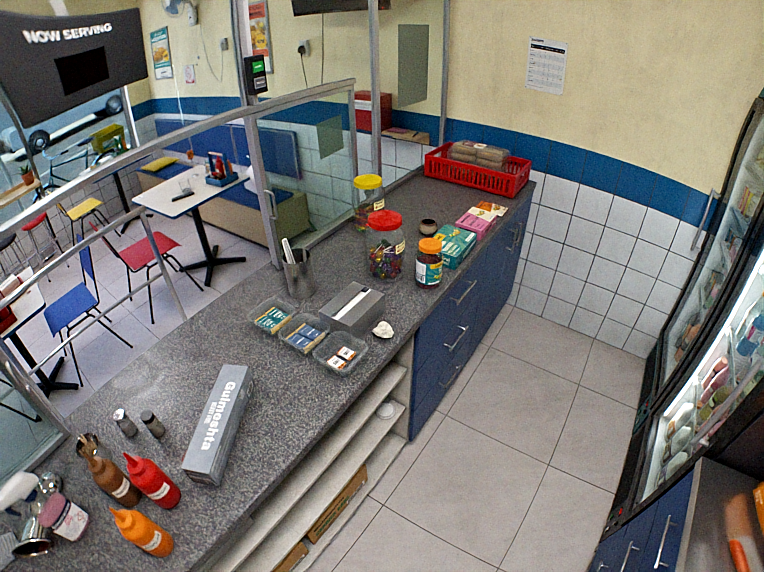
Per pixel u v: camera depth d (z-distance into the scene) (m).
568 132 1.835
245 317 1.271
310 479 1.133
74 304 2.119
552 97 1.774
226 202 3.251
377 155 1.766
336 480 1.387
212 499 0.797
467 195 1.941
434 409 1.960
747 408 0.703
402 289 1.369
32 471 0.769
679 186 1.606
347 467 1.429
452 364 1.901
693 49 1.172
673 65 1.274
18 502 0.696
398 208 1.834
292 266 1.246
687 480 0.875
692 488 0.802
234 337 1.201
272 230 1.357
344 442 1.234
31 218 0.635
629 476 1.524
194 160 4.036
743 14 1.029
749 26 1.035
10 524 0.655
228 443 0.883
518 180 1.904
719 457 0.823
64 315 2.037
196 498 0.795
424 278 1.329
